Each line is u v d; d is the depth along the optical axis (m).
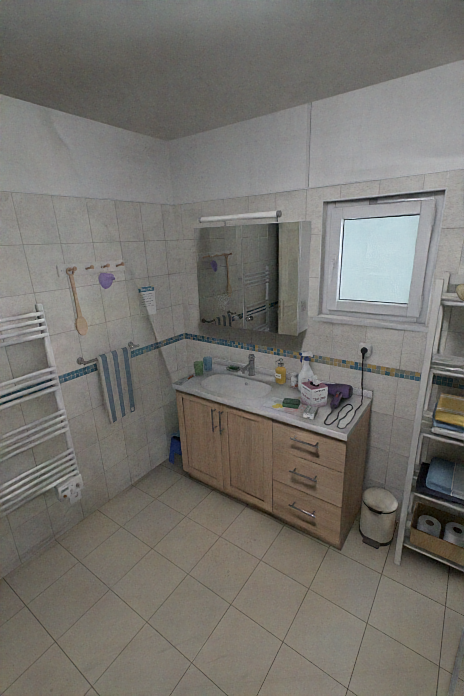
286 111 1.926
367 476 2.266
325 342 2.171
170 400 2.882
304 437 1.892
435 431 1.667
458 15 1.162
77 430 2.206
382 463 2.178
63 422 2.026
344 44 1.300
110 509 2.429
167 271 2.629
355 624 1.664
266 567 1.960
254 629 1.657
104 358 2.182
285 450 1.998
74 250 2.007
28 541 2.057
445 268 1.691
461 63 1.465
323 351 2.196
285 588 1.841
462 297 1.457
